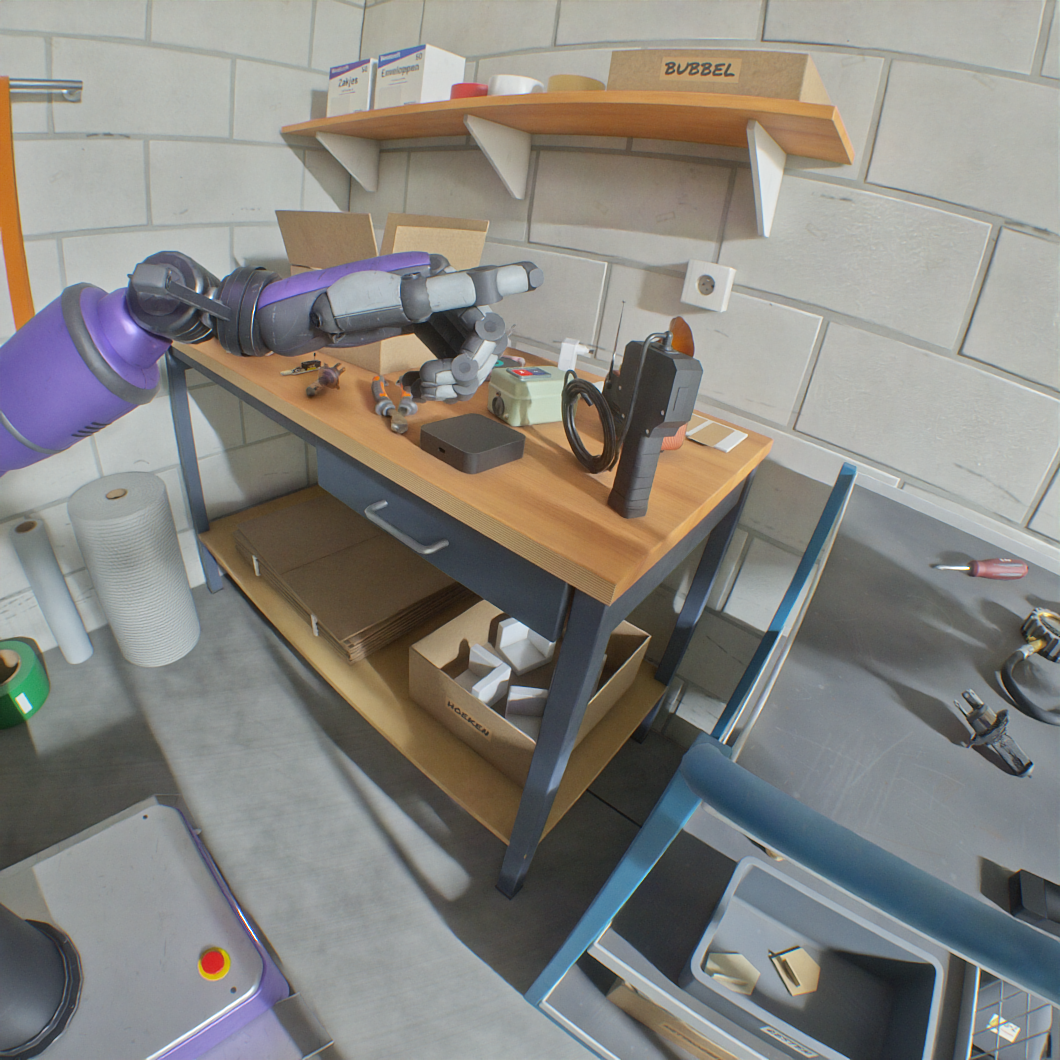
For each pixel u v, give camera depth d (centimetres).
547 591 56.1
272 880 88.2
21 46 67.6
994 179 56.6
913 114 60.5
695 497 66.2
